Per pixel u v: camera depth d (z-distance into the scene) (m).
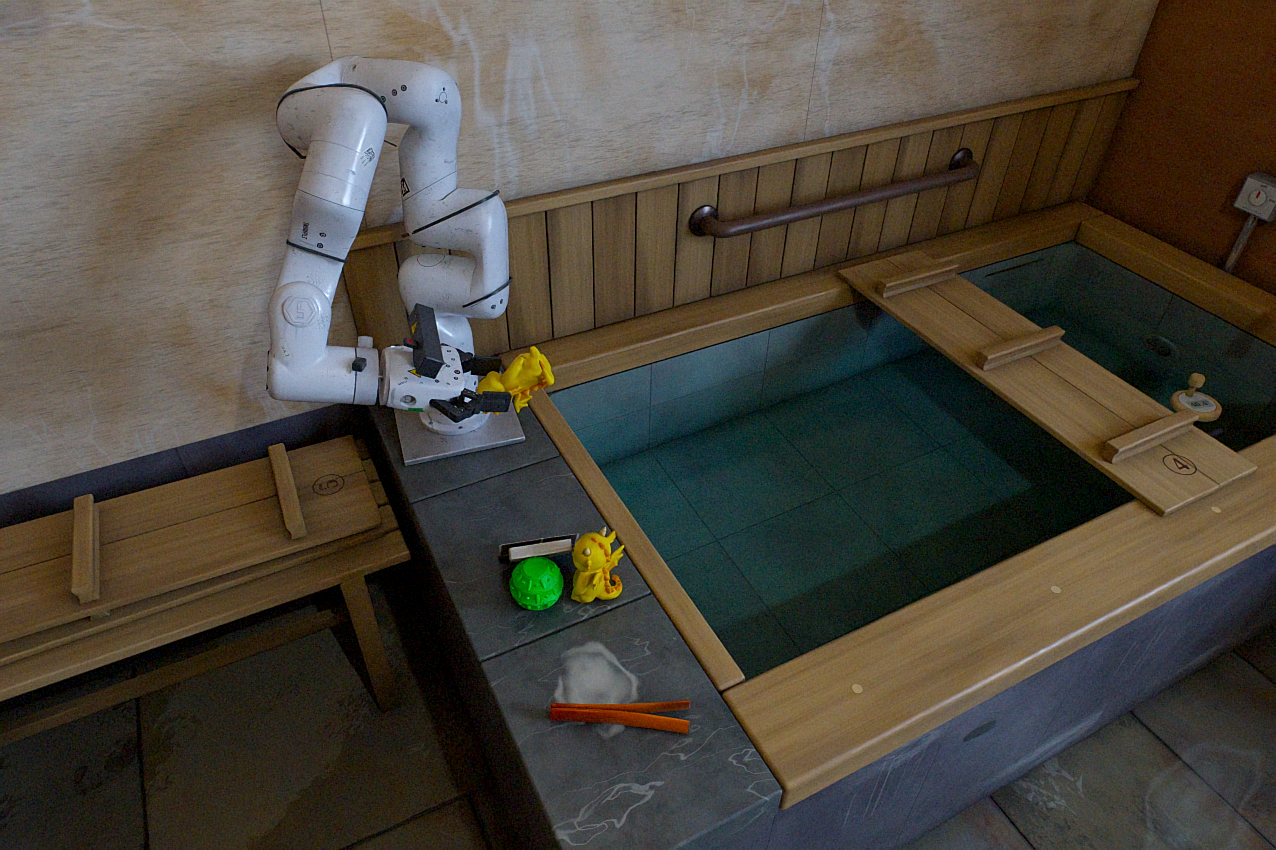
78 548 1.295
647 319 1.805
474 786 1.548
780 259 1.905
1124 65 2.084
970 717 1.223
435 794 1.536
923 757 1.229
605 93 1.489
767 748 1.054
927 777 1.297
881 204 1.952
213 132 1.238
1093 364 1.679
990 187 2.096
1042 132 2.068
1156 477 1.427
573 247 1.629
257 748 1.598
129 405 1.415
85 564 1.271
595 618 1.203
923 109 1.859
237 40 1.185
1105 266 2.175
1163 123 2.080
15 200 1.173
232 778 1.552
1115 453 1.438
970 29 1.790
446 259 1.330
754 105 1.648
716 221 1.700
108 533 1.365
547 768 1.030
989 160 2.037
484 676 1.132
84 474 1.448
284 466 1.443
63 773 1.554
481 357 1.210
